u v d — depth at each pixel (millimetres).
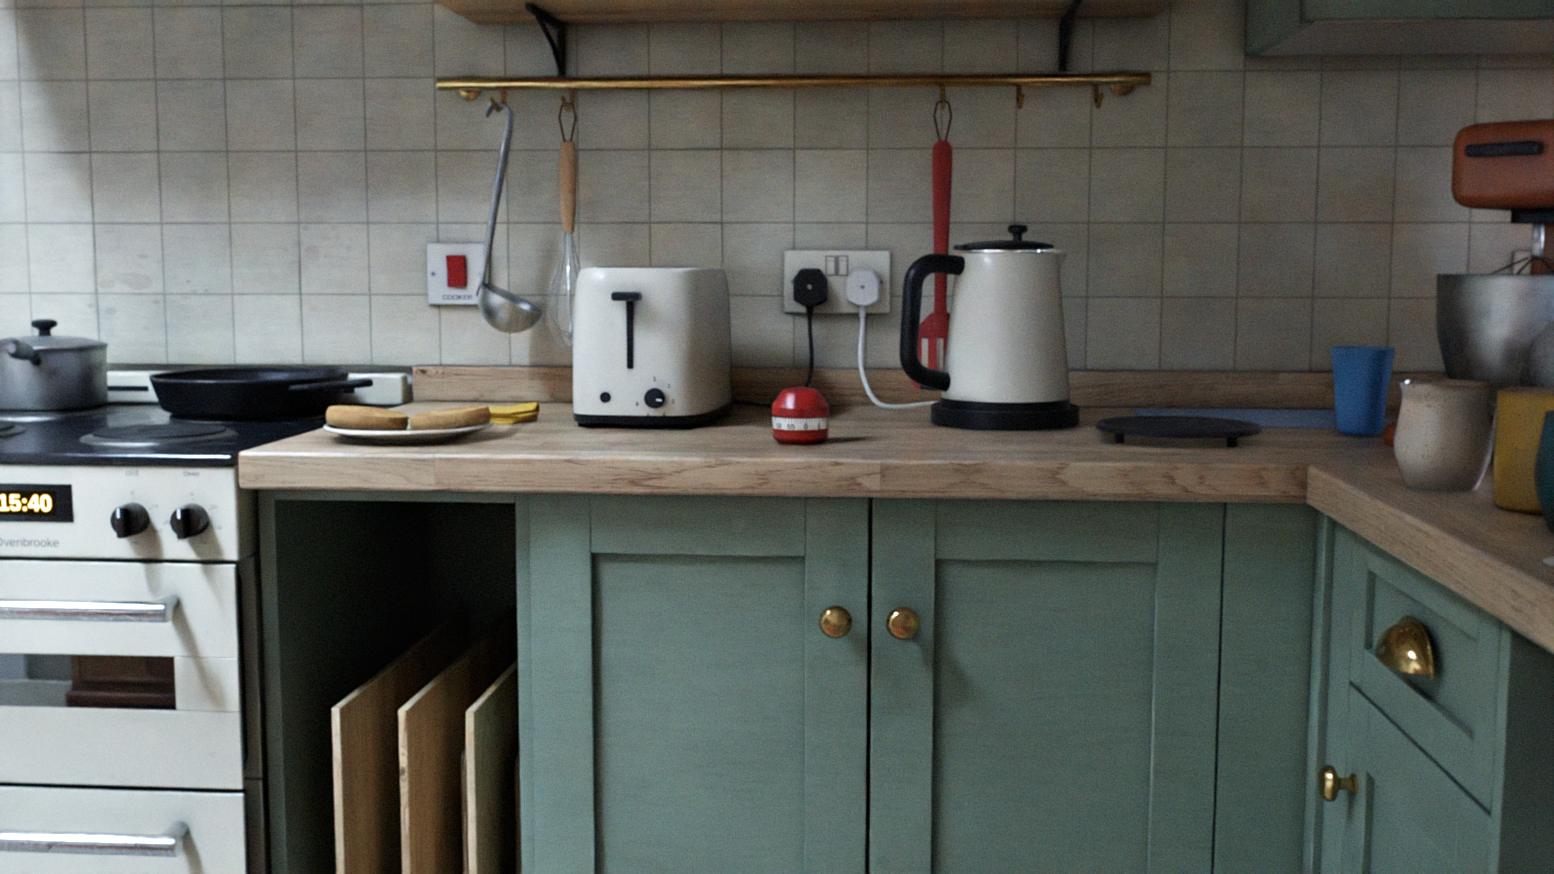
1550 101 2076
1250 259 2129
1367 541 1457
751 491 1610
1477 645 1198
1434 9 1780
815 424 1713
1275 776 1630
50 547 1691
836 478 1602
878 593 1642
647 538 1656
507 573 2253
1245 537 1605
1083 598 1633
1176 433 1690
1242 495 1571
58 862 1724
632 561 1668
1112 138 2126
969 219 2154
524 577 1692
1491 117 2084
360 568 1979
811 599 1648
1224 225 2127
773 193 2171
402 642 2149
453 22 2180
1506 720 1120
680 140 2173
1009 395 1865
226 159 2228
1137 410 2095
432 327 2231
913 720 1654
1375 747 1426
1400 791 1354
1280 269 2128
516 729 1915
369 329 2238
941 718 1660
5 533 1693
